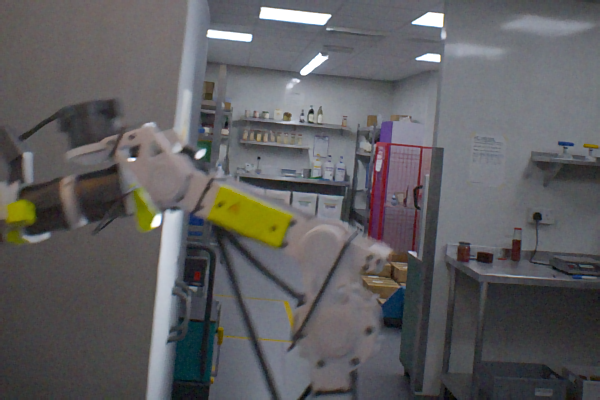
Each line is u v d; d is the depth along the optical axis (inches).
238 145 461.25
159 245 53.07
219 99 175.29
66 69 53.59
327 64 405.75
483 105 177.83
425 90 389.93
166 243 56.67
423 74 397.83
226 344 210.17
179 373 132.91
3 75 53.18
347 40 302.79
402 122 383.44
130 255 52.84
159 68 54.13
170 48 54.32
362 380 189.28
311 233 31.06
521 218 176.26
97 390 51.84
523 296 174.72
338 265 30.70
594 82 180.57
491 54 179.05
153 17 54.41
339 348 30.20
